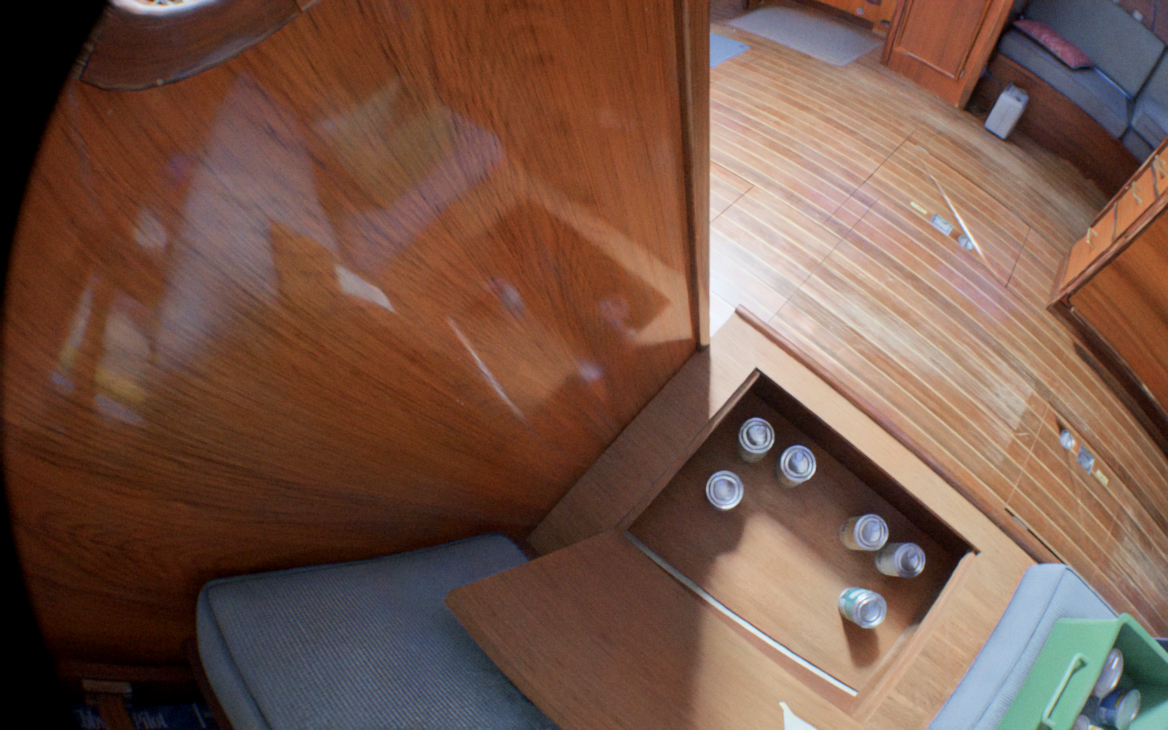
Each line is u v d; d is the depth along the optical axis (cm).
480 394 34.3
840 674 80.7
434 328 25.5
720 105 148.4
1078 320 108.9
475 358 31.1
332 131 11.9
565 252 32.3
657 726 30.5
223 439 13.6
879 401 106.7
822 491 95.2
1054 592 50.4
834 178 134.0
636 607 47.8
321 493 22.9
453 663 26.5
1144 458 98.8
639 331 53.0
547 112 21.7
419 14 11.3
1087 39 115.6
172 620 10.1
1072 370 110.0
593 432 61.6
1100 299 92.8
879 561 87.0
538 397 43.0
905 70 159.4
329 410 20.7
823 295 117.4
